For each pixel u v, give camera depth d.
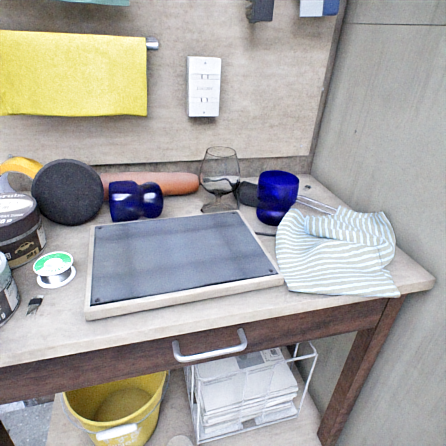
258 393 0.886
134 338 0.437
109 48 0.584
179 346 0.517
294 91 0.793
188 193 0.772
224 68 0.722
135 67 0.610
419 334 0.614
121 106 0.641
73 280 0.506
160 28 0.650
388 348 0.697
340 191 0.813
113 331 0.428
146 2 0.622
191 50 0.686
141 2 0.620
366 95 0.695
